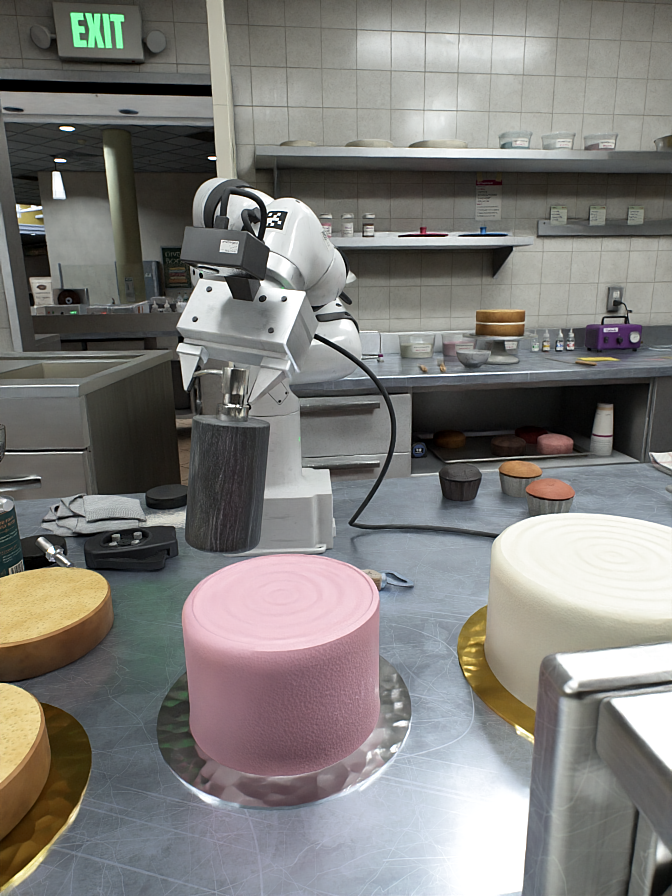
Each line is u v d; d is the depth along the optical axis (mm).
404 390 2268
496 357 2494
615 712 189
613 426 2669
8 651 511
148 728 463
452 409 3040
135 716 476
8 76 2418
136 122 6674
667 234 2973
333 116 2634
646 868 208
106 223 13429
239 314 596
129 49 2420
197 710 435
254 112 2586
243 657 392
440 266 2865
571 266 2955
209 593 466
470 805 391
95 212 13342
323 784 405
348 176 2705
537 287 2957
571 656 213
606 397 2711
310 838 369
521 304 2968
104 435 1489
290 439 756
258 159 2438
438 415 3038
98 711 483
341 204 2731
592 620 426
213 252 535
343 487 1006
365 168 2663
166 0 2438
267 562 516
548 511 844
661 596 441
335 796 397
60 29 2371
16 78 2423
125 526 833
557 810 211
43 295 6957
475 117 2718
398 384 2211
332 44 2563
